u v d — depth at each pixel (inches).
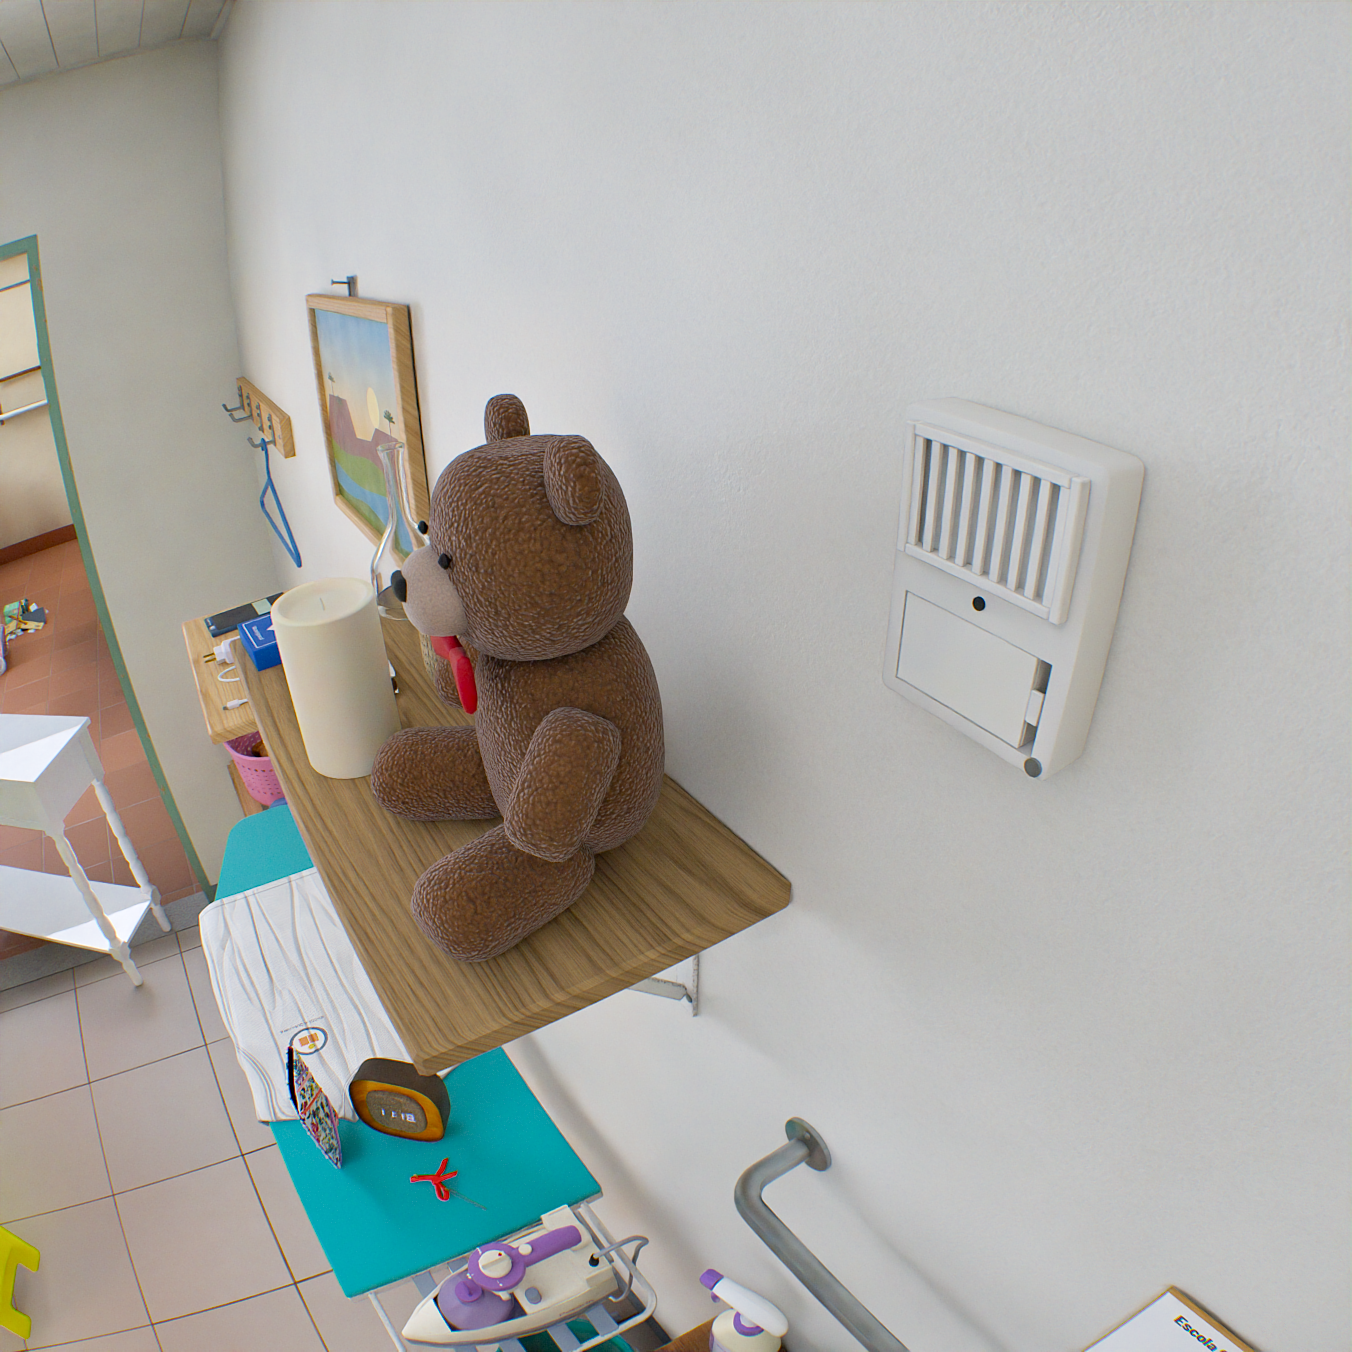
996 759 12.53
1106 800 10.87
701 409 16.13
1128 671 10.04
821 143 11.20
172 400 71.35
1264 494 7.67
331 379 39.42
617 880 18.68
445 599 14.85
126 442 70.38
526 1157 39.31
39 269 57.62
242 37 45.76
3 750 74.15
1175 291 7.72
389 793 19.21
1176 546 8.91
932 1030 15.67
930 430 10.24
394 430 32.22
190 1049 79.69
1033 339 9.66
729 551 16.85
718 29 11.78
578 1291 31.07
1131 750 10.31
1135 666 9.93
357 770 21.76
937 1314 18.36
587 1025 36.33
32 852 105.50
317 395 41.83
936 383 11.28
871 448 12.80
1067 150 8.05
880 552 13.38
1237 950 9.32
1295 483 7.28
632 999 30.00
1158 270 7.79
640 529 19.46
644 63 13.66
